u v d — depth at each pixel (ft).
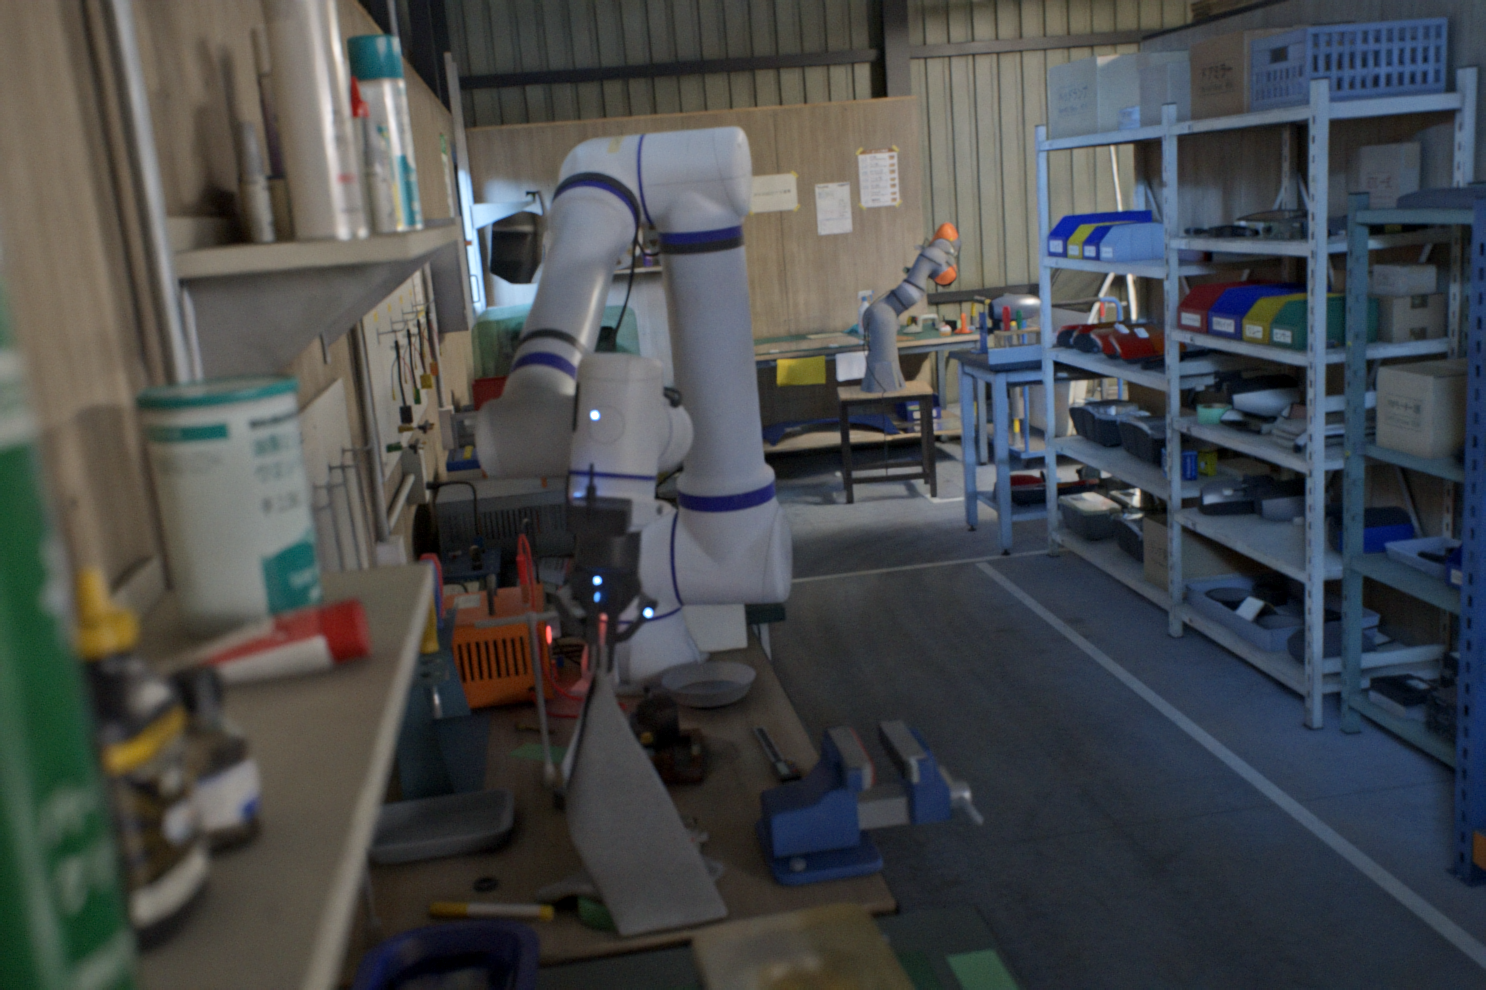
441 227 5.894
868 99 27.935
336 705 2.722
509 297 27.674
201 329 4.402
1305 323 13.029
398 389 9.983
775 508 7.480
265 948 1.823
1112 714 14.197
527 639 7.466
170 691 1.891
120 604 3.338
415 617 3.293
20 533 1.352
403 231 5.325
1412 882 10.548
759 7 27.743
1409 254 13.654
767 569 7.373
